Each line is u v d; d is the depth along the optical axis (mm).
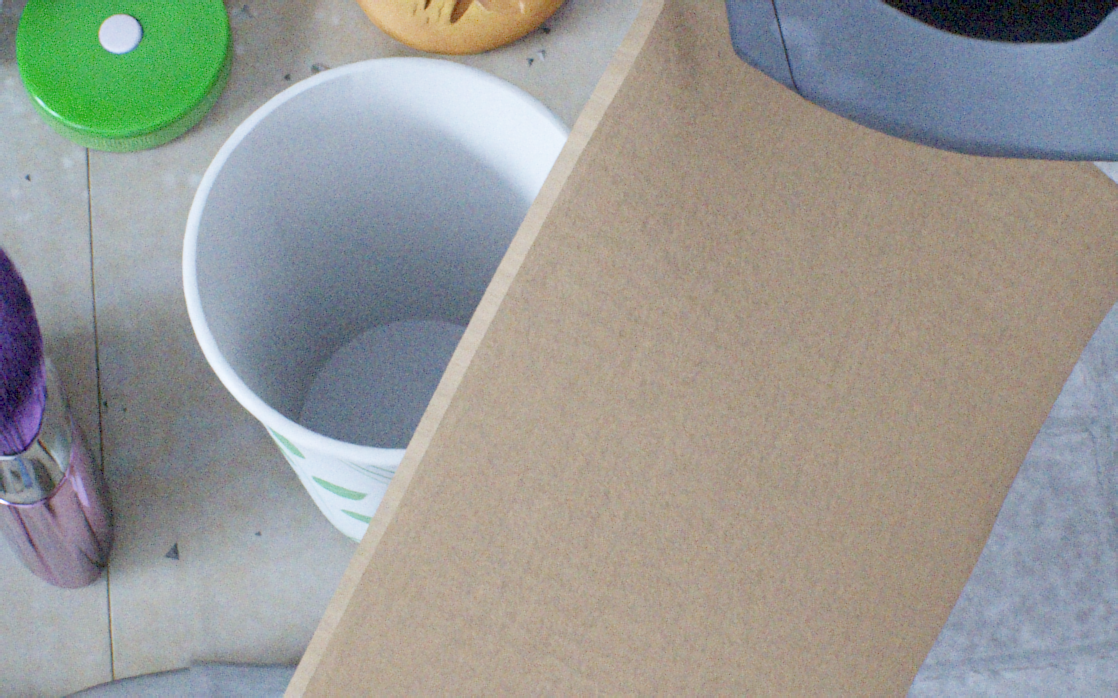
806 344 506
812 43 430
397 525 447
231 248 545
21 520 563
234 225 542
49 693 604
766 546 508
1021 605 1439
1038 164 545
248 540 616
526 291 450
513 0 648
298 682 447
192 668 592
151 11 646
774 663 515
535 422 461
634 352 473
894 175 516
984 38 406
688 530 493
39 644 608
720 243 483
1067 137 400
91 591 612
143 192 644
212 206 528
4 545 615
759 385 499
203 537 616
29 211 642
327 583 613
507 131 544
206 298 525
